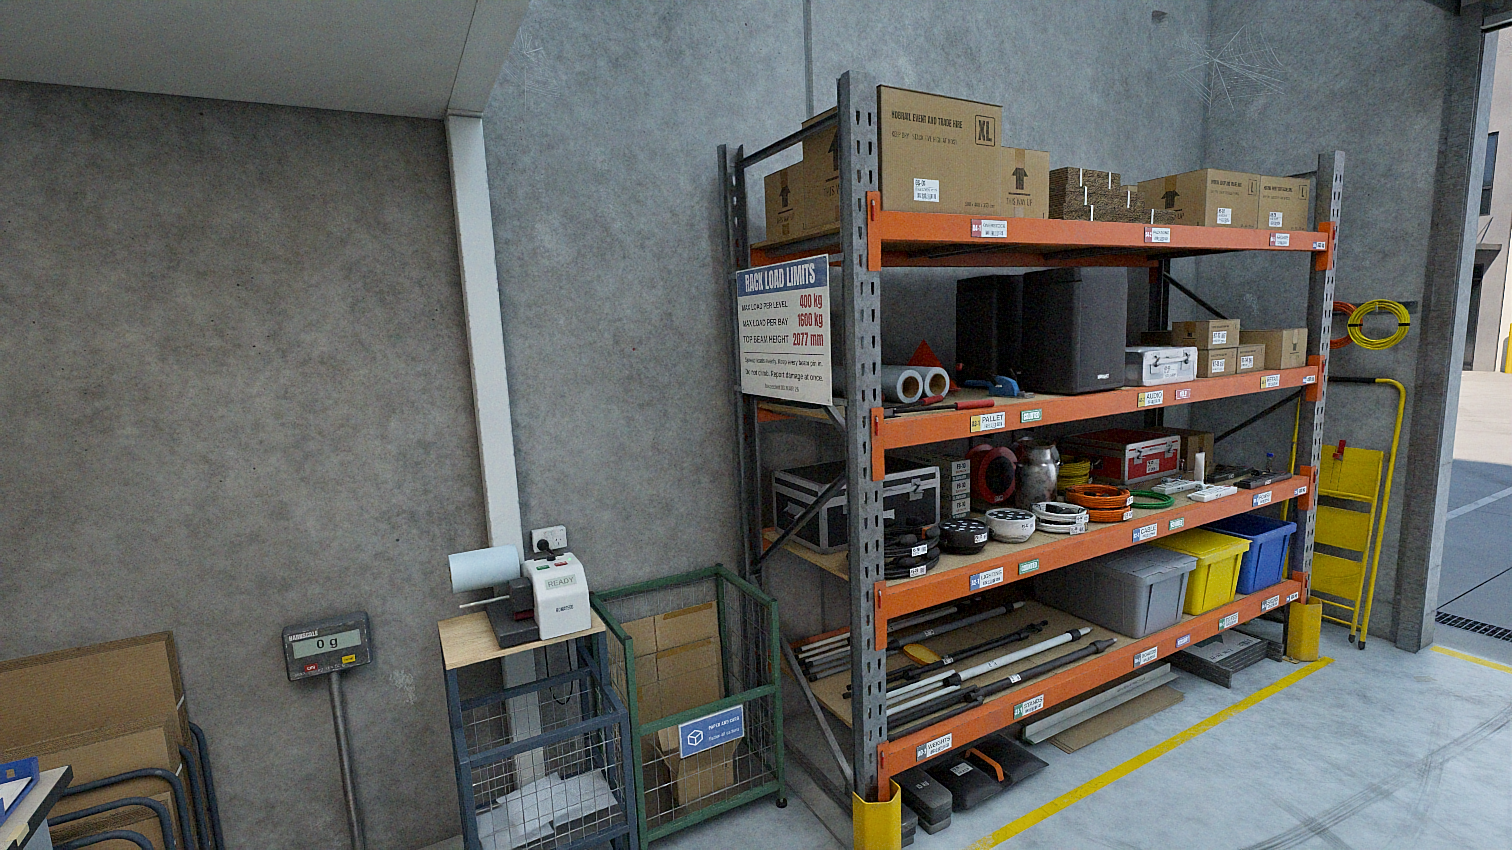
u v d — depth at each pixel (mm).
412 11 1465
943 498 2888
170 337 1945
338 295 2125
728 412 2811
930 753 2278
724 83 2647
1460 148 3117
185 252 1940
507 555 2200
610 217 2496
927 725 2322
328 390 2140
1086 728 2933
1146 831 2357
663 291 2623
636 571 2696
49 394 1839
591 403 2538
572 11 2357
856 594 2084
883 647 2125
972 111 2120
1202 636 3013
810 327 2140
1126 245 2477
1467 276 3254
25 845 1286
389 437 2235
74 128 1805
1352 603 3717
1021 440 3168
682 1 2535
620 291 2544
